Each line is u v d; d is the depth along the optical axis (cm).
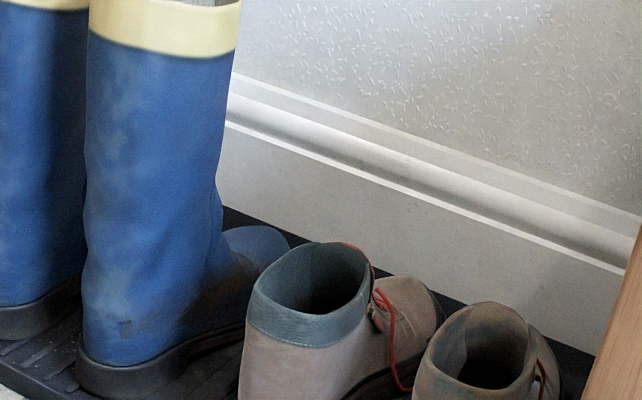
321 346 73.9
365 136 103.2
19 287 87.4
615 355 56.3
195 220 82.0
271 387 75.3
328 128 104.7
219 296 90.0
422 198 101.4
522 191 97.1
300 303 84.4
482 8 94.0
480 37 95.0
